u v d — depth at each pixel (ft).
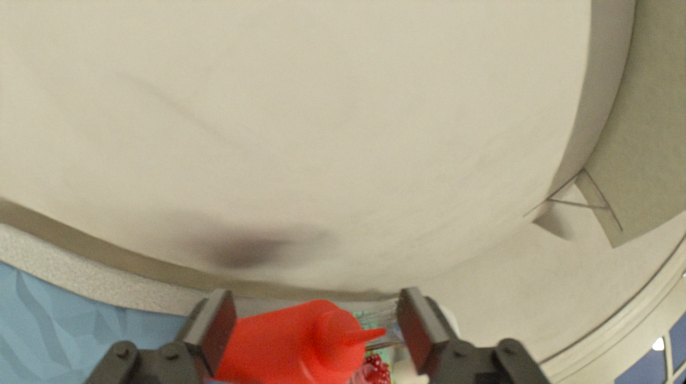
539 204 1.242
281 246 0.802
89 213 0.515
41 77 0.227
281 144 0.453
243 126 0.407
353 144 0.483
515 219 1.322
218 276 0.981
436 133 0.496
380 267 1.262
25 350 0.174
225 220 0.624
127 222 0.572
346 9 0.282
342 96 0.393
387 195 0.658
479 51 0.344
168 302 0.604
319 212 0.664
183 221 0.602
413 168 0.582
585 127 0.617
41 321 0.260
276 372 0.310
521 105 0.463
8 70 0.181
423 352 0.209
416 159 0.556
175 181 0.480
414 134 0.488
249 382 0.353
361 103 0.409
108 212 0.525
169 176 0.465
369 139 0.479
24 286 0.266
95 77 0.271
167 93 0.329
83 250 0.687
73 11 0.185
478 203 0.869
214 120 0.386
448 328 0.222
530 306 1.343
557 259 1.335
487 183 0.746
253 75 0.339
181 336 0.223
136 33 0.247
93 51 0.240
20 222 0.491
